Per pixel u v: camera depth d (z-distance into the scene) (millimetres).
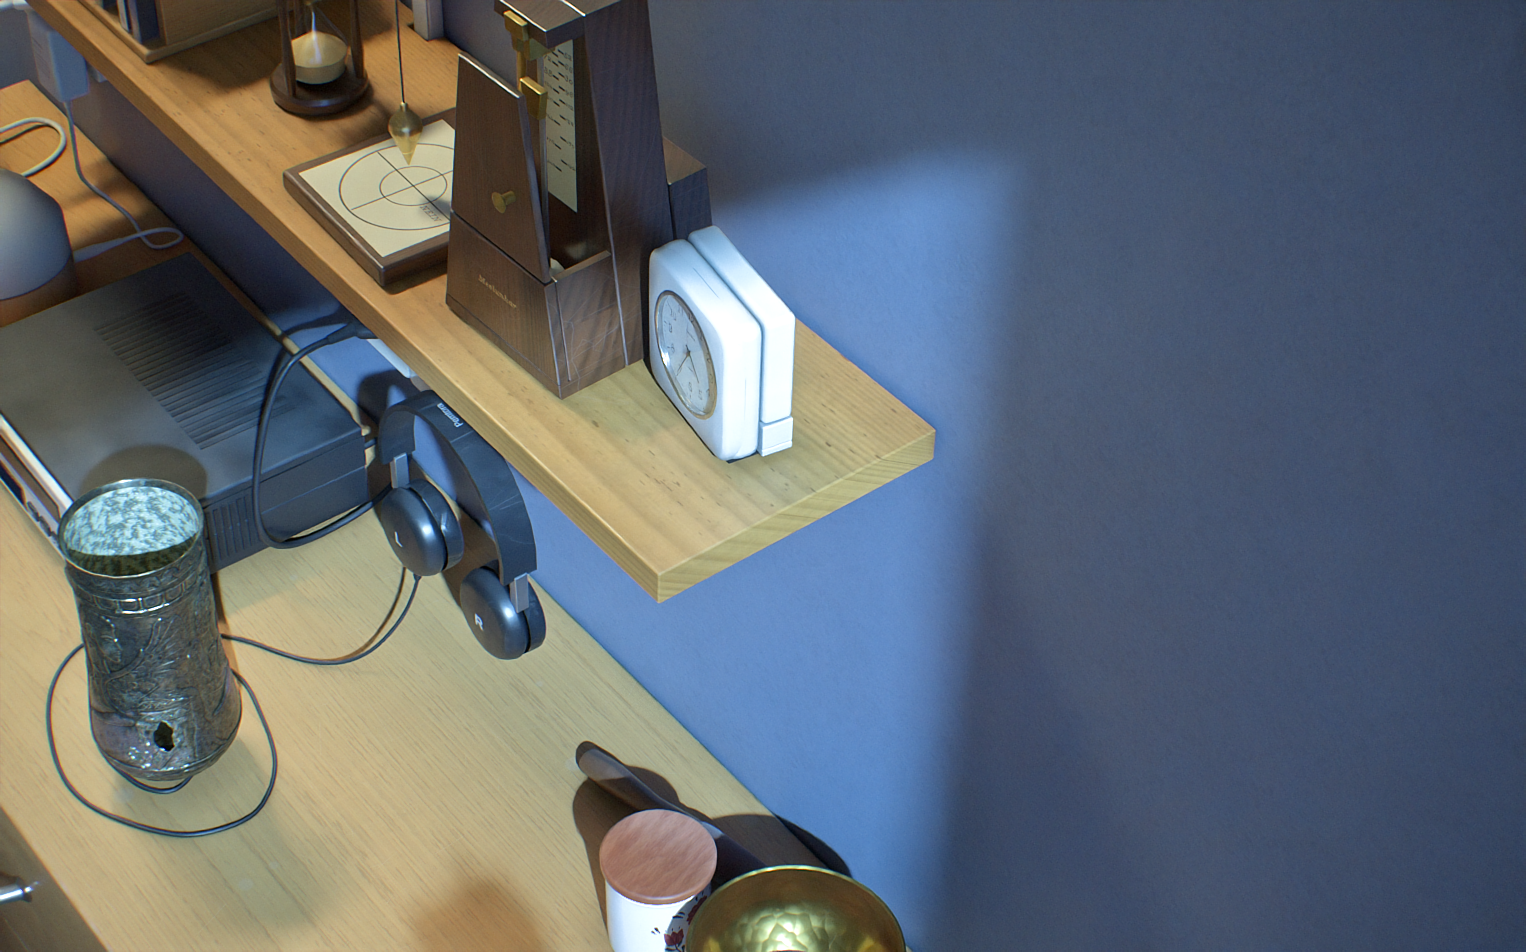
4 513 1969
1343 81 1056
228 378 1964
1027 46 1211
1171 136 1156
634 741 1815
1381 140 1052
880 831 1660
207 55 1657
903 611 1521
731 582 1683
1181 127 1148
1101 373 1271
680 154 1416
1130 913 1457
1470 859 1195
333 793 1771
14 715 1815
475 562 1944
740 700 1744
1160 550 1292
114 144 2299
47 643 1869
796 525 1368
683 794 1780
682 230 1415
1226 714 1304
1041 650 1418
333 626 1890
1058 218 1247
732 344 1314
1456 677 1151
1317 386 1147
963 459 1402
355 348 2036
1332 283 1111
